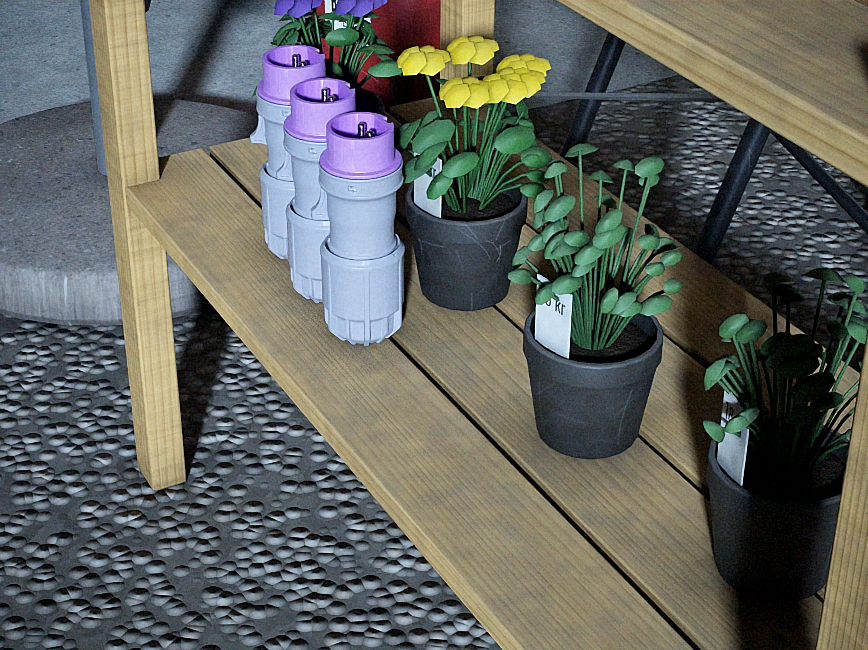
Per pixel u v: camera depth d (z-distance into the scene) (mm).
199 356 1800
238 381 1760
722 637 963
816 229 2049
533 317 1105
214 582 1489
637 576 1008
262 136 1283
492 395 1169
